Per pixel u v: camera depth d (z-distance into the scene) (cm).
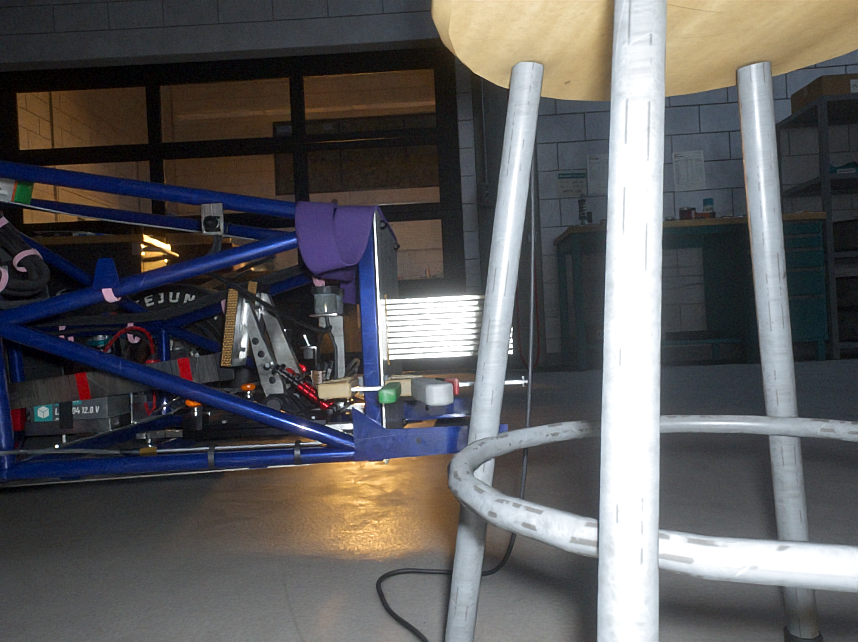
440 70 487.9
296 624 66.4
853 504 99.3
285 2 476.2
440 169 487.1
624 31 27.6
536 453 149.2
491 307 47.1
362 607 69.7
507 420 204.8
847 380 278.8
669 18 39.9
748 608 65.5
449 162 486.9
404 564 81.9
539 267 468.0
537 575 76.2
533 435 50.7
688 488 112.4
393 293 121.6
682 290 463.6
